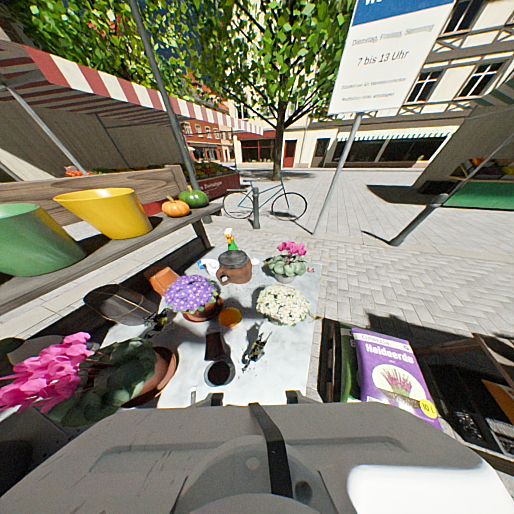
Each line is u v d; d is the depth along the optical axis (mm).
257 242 2454
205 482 53
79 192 328
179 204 449
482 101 3526
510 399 705
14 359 295
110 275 1837
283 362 392
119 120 4027
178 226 436
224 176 5011
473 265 1855
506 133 3853
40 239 227
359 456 55
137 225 351
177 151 5761
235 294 587
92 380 299
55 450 281
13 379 345
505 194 3205
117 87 1571
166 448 73
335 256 2077
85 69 1357
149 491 53
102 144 3878
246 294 586
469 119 3731
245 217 3333
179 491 53
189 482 53
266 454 57
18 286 231
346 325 1068
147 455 70
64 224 342
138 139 4534
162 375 353
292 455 57
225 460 56
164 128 5093
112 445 74
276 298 378
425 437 71
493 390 747
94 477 59
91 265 280
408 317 1293
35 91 2605
